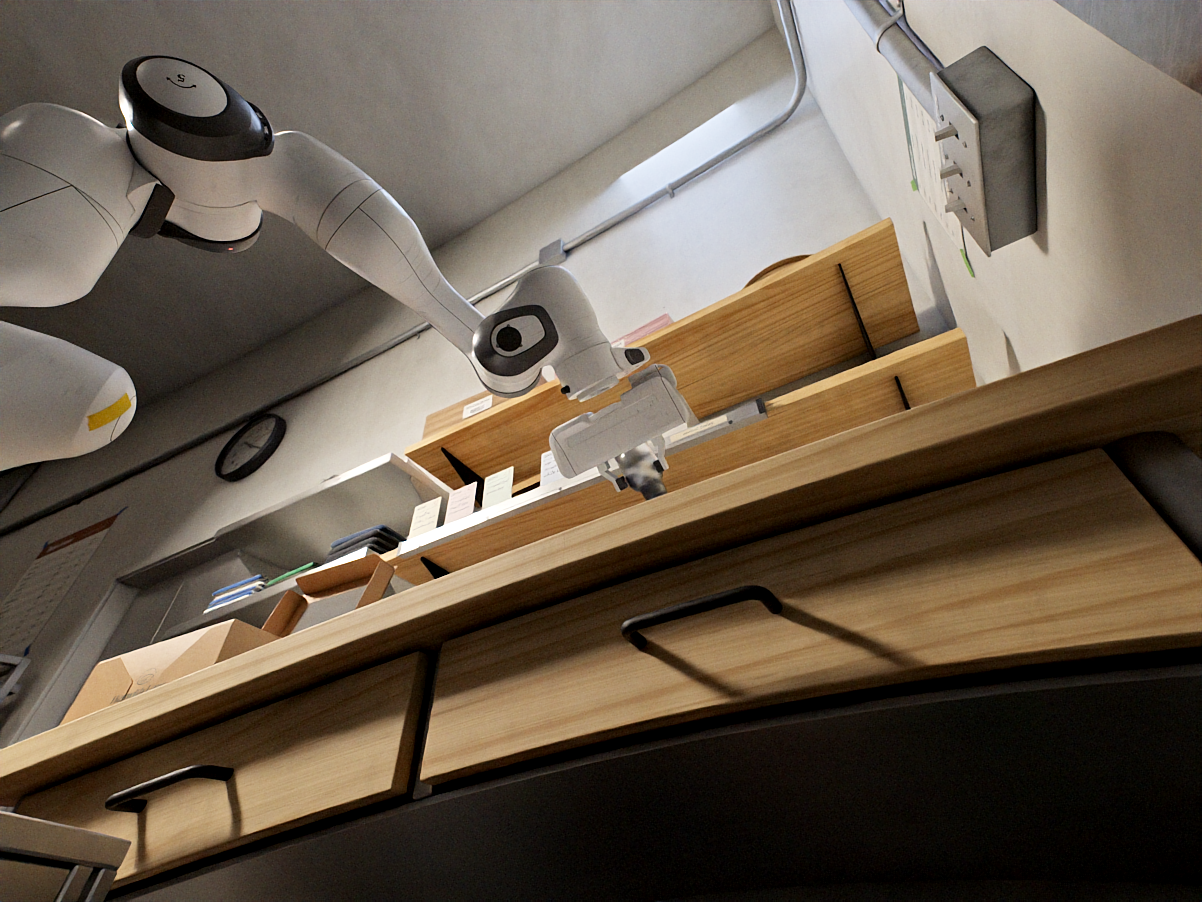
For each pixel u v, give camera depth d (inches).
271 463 105.62
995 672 16.26
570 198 105.42
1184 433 16.65
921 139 39.86
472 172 113.23
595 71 102.51
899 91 41.07
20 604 118.30
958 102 25.75
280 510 70.65
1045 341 32.99
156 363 144.27
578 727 19.17
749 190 79.81
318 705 25.59
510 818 23.72
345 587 46.28
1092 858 27.90
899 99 42.16
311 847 24.17
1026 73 24.47
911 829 25.88
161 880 27.79
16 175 25.76
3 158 25.89
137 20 98.79
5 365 23.27
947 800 22.65
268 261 125.76
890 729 17.53
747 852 29.51
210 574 99.44
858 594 17.16
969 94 25.80
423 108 105.78
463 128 107.97
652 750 18.75
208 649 32.91
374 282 33.43
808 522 19.29
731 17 98.61
